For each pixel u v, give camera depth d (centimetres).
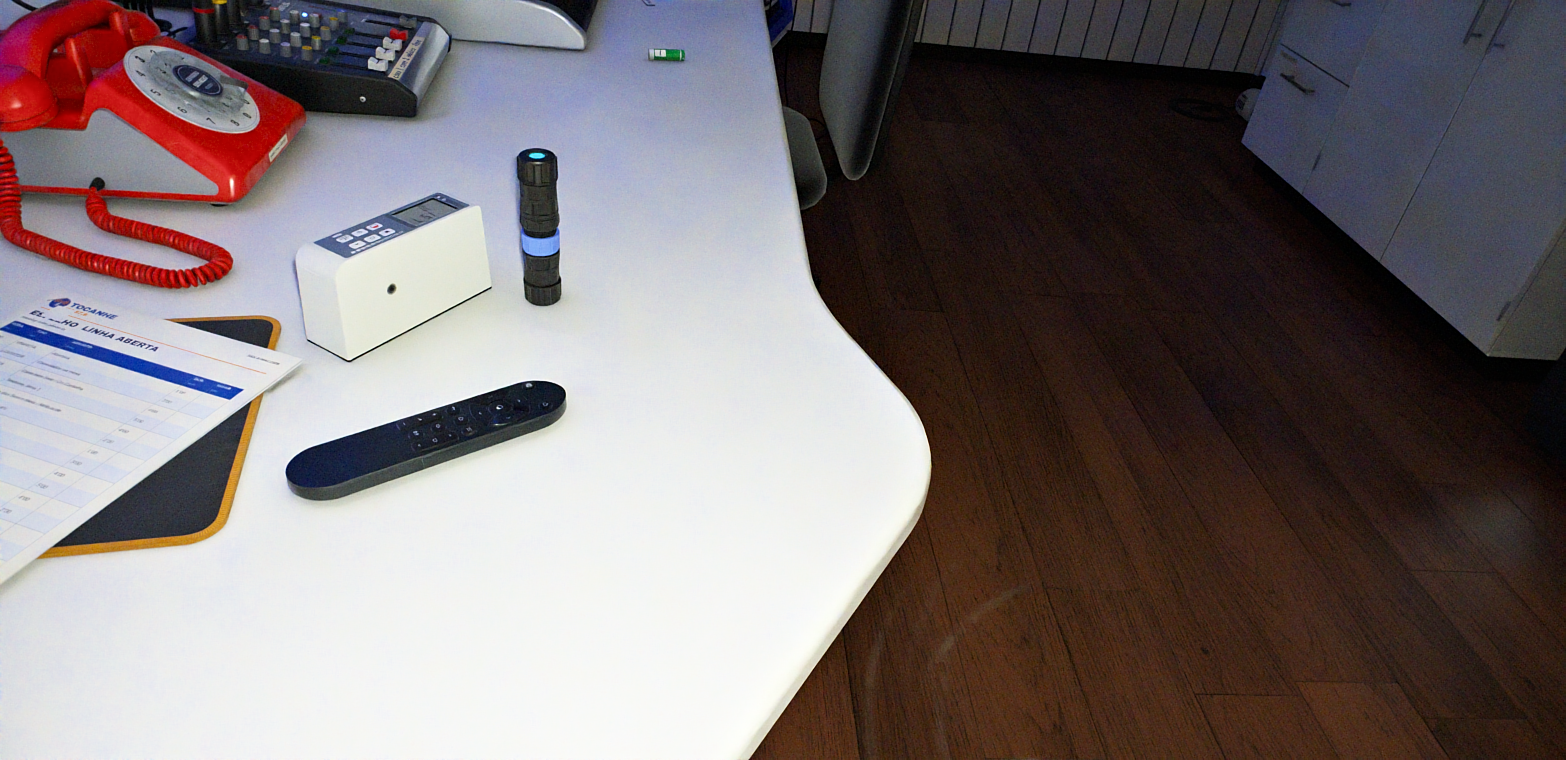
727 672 51.0
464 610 52.4
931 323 232.7
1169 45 412.8
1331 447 208.4
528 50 128.8
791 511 61.6
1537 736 150.6
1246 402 219.3
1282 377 229.9
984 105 368.7
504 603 53.1
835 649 149.6
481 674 49.3
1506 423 224.0
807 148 189.3
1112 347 232.7
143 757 43.8
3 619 48.9
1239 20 408.5
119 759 43.6
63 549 52.4
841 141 177.9
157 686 46.7
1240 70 421.0
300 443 61.8
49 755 43.4
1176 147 353.5
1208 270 272.9
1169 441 203.8
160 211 83.8
